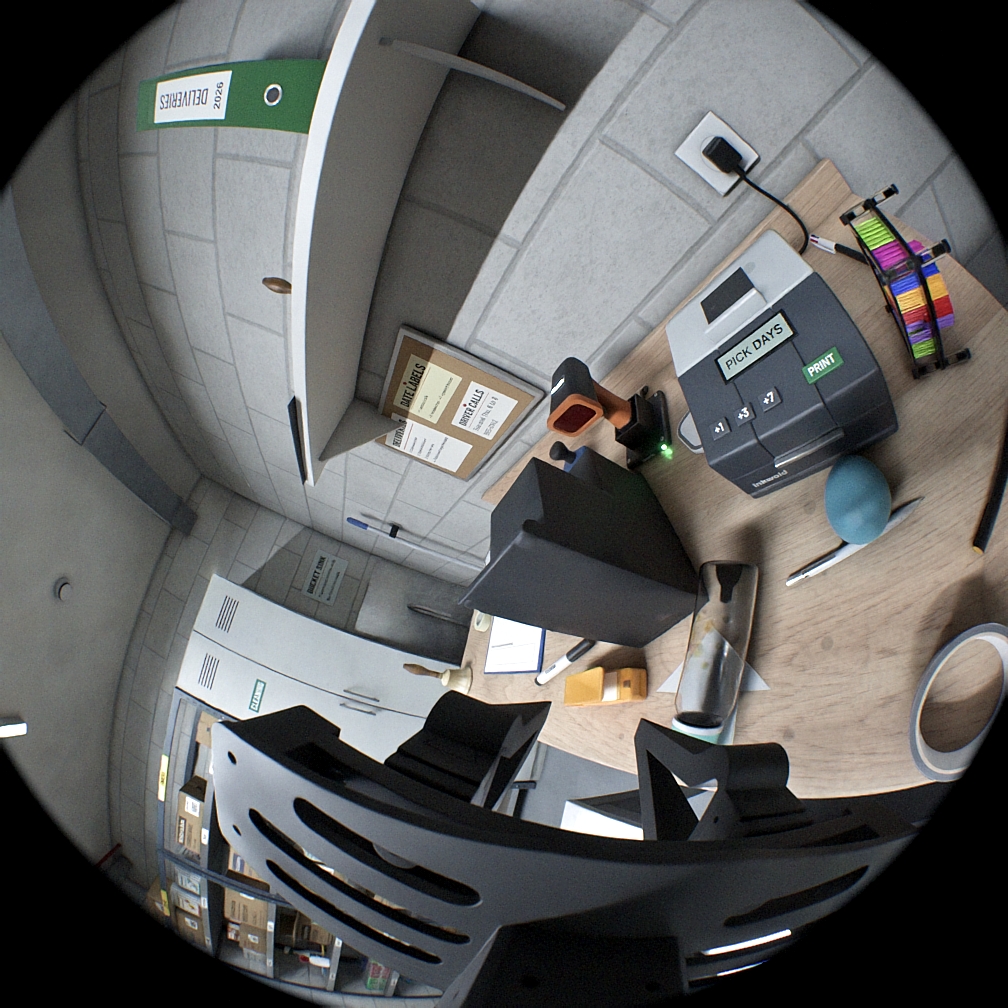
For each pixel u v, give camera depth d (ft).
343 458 3.493
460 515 4.026
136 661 3.377
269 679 3.605
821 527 0.649
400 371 2.177
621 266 1.355
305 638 4.134
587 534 0.874
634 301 1.488
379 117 0.642
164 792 1.765
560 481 1.034
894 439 0.467
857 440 0.540
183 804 1.925
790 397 0.600
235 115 0.422
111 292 1.729
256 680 3.504
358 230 1.085
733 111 0.569
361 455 3.350
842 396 0.474
